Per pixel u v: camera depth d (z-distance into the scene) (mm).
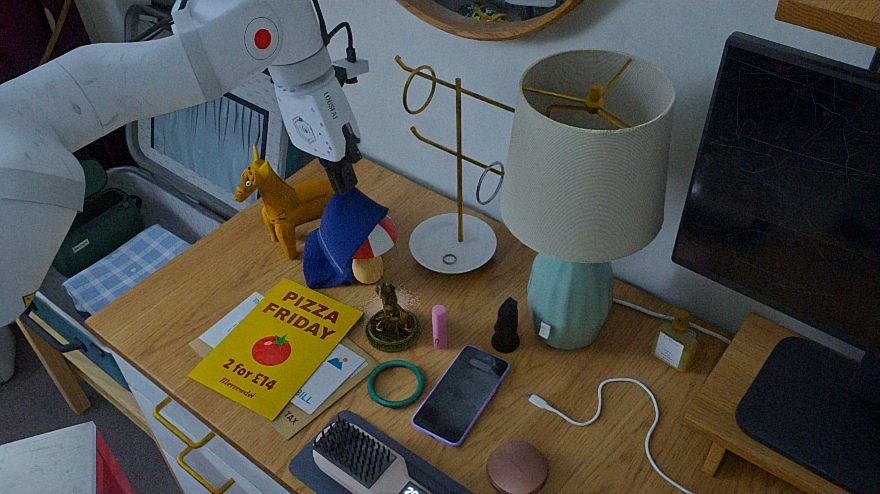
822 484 808
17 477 1106
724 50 706
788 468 823
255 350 1067
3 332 1991
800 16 590
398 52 1211
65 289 1525
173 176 1654
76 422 1891
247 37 775
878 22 559
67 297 1573
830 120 677
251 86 1428
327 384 1023
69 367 2016
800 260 779
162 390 1054
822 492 802
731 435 854
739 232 808
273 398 1007
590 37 969
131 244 1607
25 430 1879
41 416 1907
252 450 959
